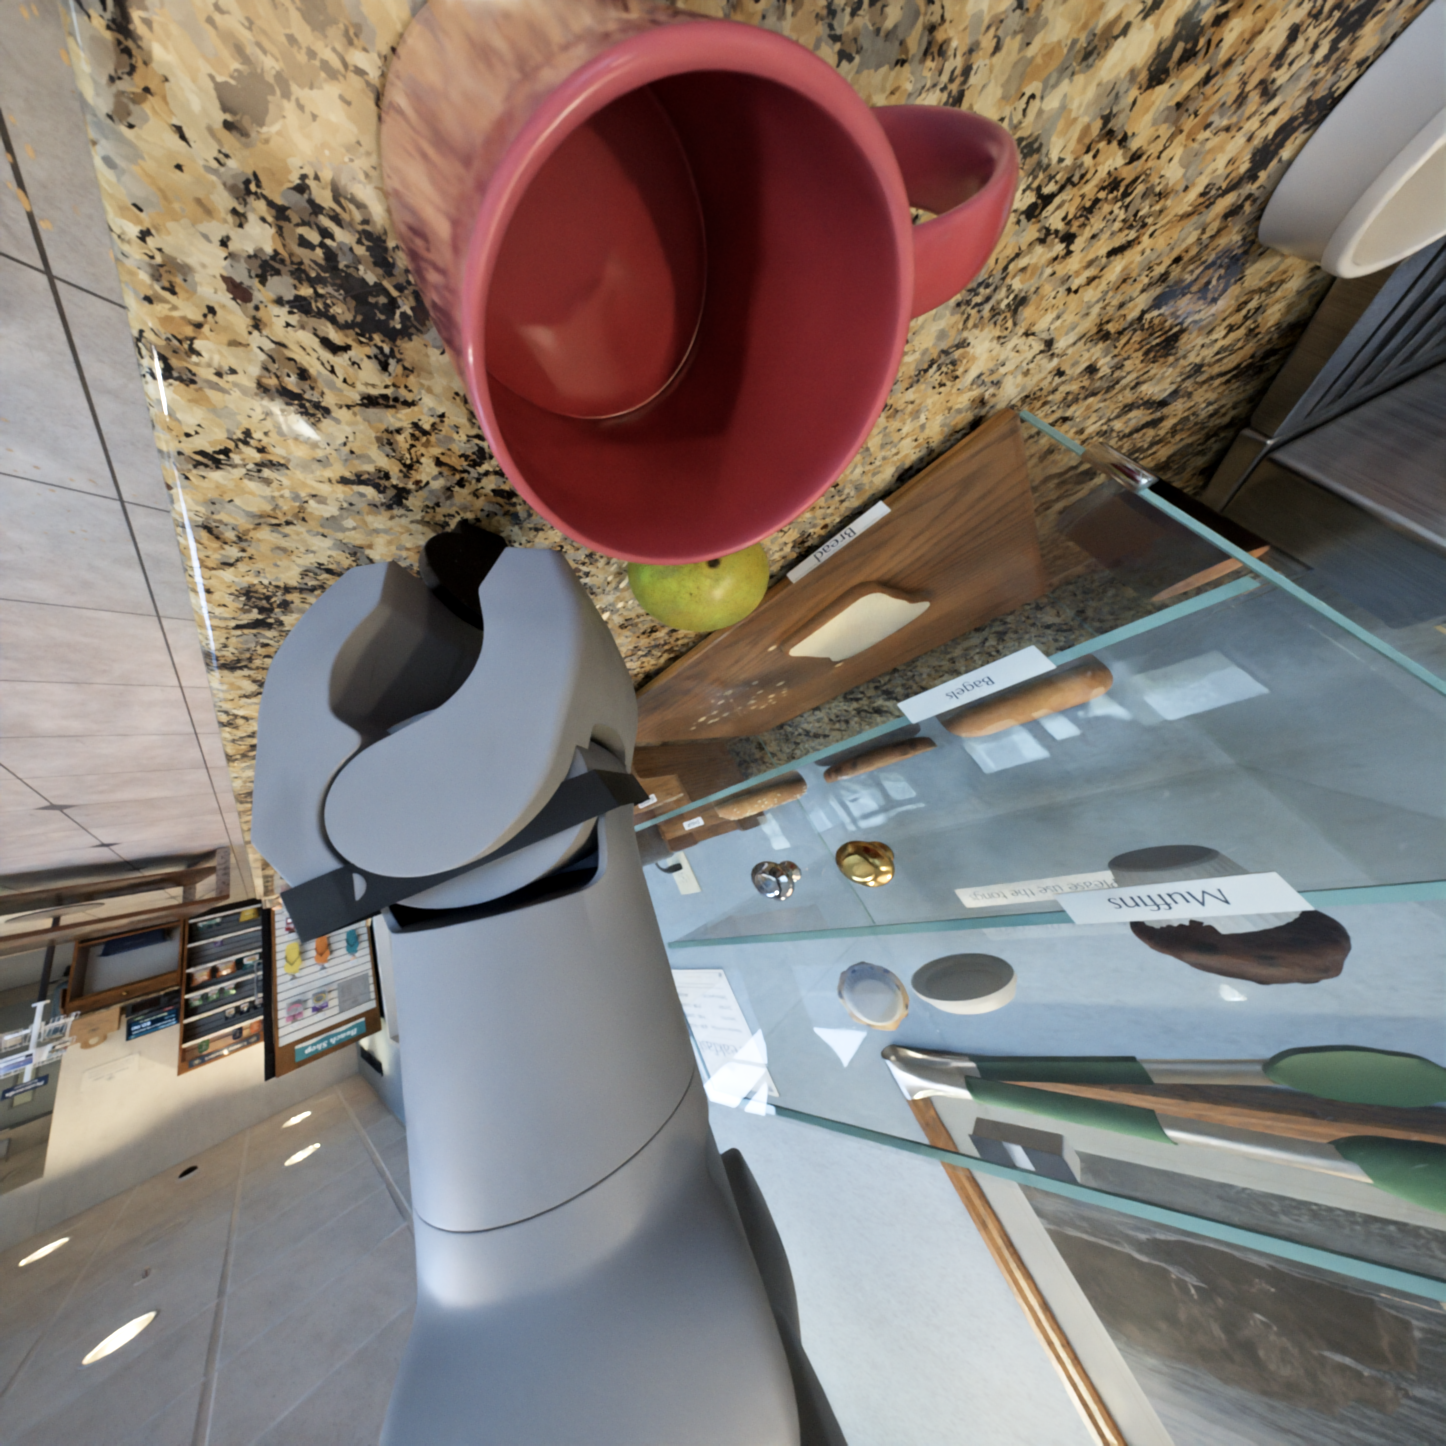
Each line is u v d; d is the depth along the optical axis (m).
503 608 0.105
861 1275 0.646
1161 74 0.105
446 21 0.061
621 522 0.110
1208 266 0.159
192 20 0.066
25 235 0.462
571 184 0.091
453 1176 0.073
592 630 0.115
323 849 0.083
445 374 0.118
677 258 0.108
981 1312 0.536
